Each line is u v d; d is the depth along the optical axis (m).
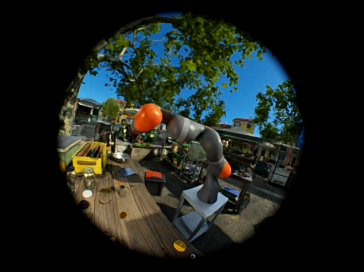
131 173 0.727
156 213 0.391
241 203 1.126
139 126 0.371
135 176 0.718
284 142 2.121
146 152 2.930
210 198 0.645
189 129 0.400
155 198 1.335
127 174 0.684
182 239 0.246
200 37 1.523
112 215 0.258
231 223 0.878
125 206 0.358
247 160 1.594
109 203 0.320
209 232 0.746
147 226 0.286
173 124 0.398
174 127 0.393
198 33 1.457
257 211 1.041
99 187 0.389
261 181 2.684
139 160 2.832
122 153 1.006
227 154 1.997
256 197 1.570
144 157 2.912
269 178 2.571
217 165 0.579
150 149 3.020
